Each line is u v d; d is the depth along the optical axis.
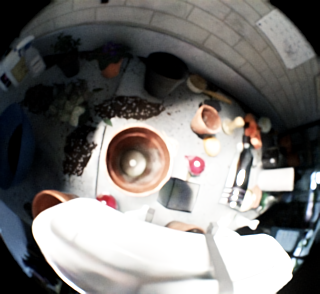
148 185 0.218
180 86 0.413
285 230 1.012
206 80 0.472
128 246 0.050
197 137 0.392
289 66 0.170
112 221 0.069
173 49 0.337
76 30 0.179
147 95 0.358
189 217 0.332
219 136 0.432
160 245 0.057
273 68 0.254
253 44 0.205
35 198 0.113
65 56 0.214
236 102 0.542
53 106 0.161
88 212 0.068
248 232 1.653
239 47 0.254
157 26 0.247
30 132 0.158
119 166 0.277
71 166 0.247
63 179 0.235
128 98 0.333
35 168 0.201
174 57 0.291
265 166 0.524
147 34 0.272
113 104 0.313
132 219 0.081
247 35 0.180
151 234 0.067
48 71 0.240
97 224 0.060
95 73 0.311
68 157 0.249
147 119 0.343
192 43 0.308
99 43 0.284
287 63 0.166
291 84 0.254
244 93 0.490
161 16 0.202
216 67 0.385
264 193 0.515
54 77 0.252
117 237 0.055
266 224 1.761
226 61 0.351
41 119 0.226
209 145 0.367
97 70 0.315
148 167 0.290
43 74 0.229
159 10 0.176
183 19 0.206
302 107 0.326
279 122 0.619
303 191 2.593
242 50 0.261
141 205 0.294
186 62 0.395
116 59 0.240
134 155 0.307
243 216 0.424
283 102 0.419
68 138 0.256
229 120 0.478
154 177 0.234
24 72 0.149
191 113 0.403
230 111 0.497
